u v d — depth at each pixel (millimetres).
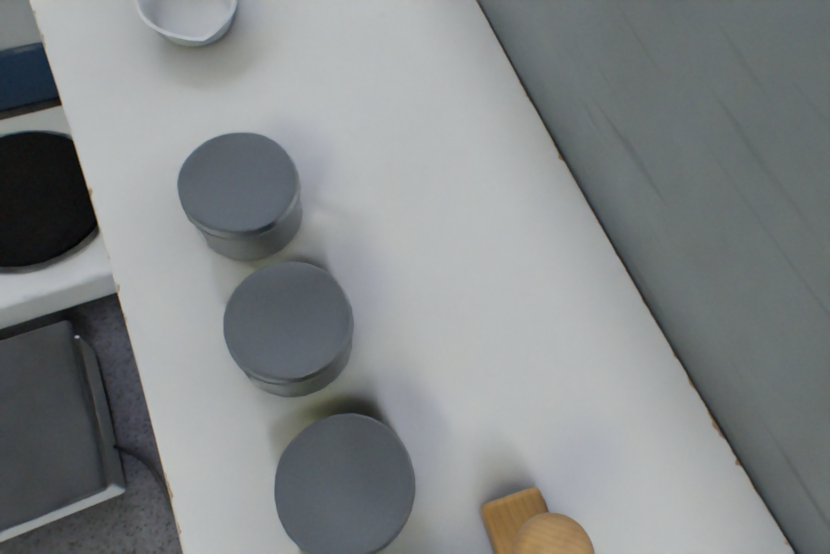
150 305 435
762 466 391
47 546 893
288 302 394
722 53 314
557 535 317
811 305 315
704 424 414
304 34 517
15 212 971
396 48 514
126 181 467
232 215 414
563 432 410
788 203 306
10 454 844
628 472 403
